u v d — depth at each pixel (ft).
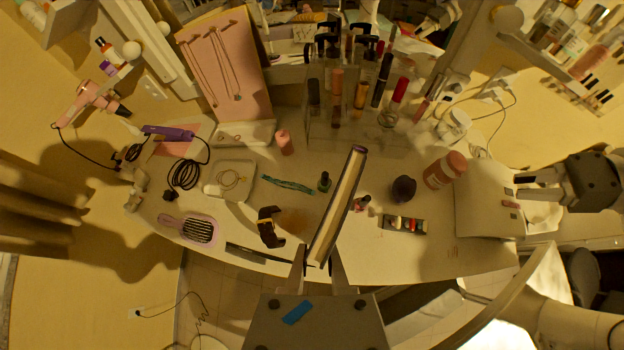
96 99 0.927
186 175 1.297
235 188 1.157
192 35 0.638
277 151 1.263
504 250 0.635
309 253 0.342
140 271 1.974
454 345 0.521
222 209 1.111
